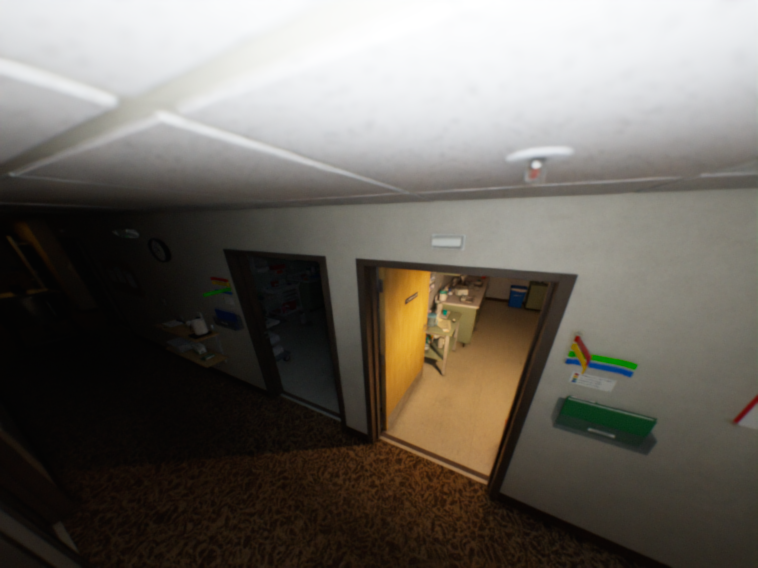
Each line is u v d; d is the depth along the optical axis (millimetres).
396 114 202
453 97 175
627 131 239
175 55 132
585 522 1312
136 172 428
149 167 390
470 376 2789
